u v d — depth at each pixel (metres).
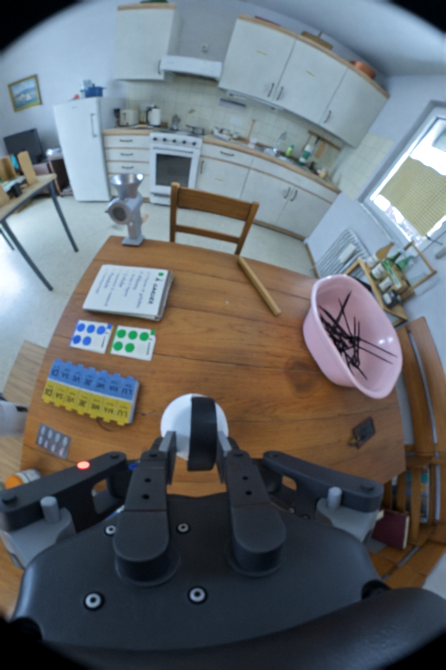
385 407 0.497
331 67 0.497
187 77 0.778
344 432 0.415
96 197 1.523
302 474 0.058
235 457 0.077
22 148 0.764
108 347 0.350
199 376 0.384
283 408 0.403
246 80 0.738
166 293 0.432
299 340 0.507
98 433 0.270
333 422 0.420
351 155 1.261
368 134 0.960
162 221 1.693
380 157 0.919
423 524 0.339
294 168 1.371
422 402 0.666
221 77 0.714
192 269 0.512
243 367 0.423
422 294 0.773
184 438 0.115
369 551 0.358
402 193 0.865
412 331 0.800
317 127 1.215
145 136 1.058
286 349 0.480
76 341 0.326
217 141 1.172
